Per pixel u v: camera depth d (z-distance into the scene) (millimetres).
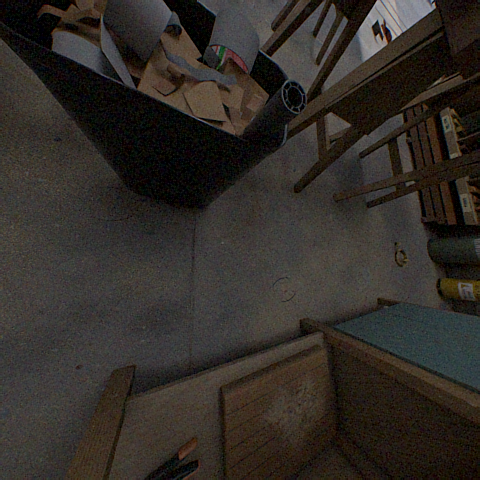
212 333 663
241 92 304
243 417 484
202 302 662
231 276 736
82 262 513
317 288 977
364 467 574
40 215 486
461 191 1660
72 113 250
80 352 483
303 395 592
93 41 222
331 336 709
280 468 513
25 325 442
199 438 465
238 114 282
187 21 278
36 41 209
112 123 256
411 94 403
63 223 506
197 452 458
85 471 271
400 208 1711
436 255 1835
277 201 929
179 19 276
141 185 504
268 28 1120
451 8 290
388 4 2674
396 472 530
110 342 517
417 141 2029
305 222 1011
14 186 470
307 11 552
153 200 633
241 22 246
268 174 927
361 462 587
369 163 1531
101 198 559
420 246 1814
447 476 437
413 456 497
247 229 810
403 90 393
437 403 459
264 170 918
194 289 655
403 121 2167
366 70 381
